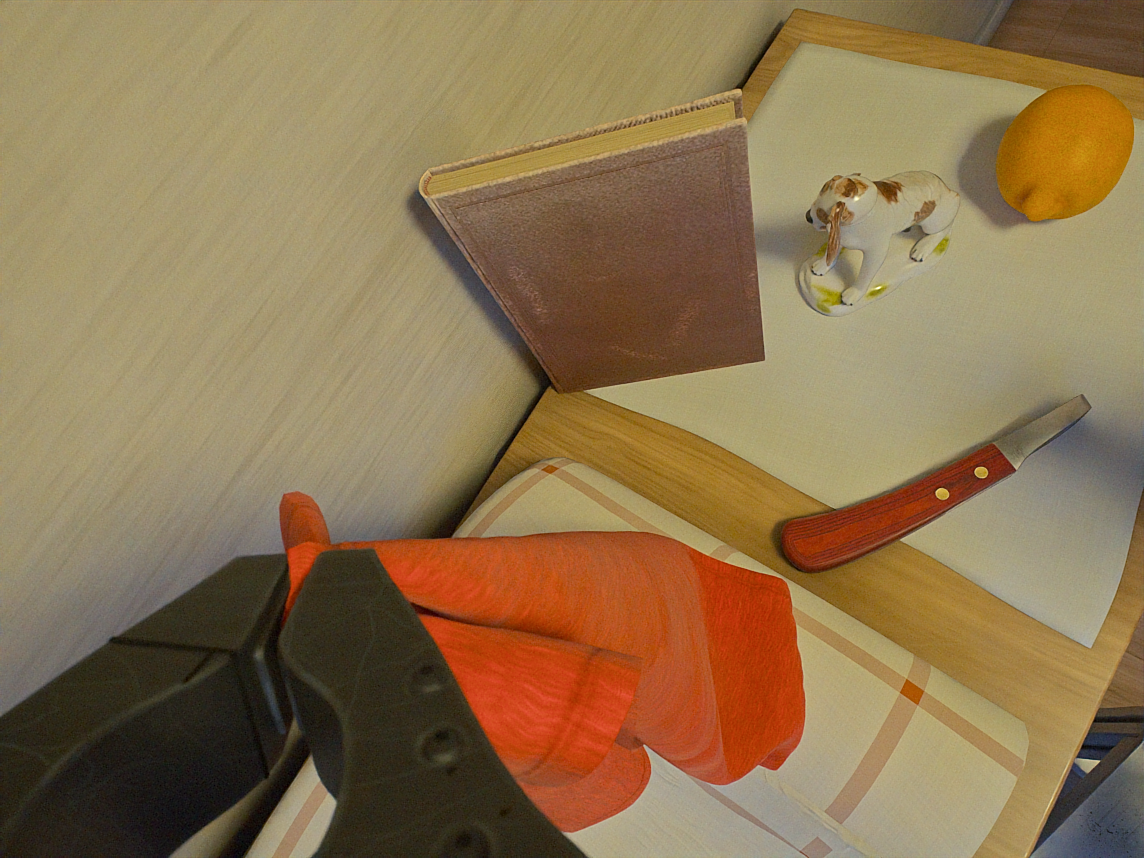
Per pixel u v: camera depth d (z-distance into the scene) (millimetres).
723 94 335
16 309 266
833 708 373
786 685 371
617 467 544
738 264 427
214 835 511
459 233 389
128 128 270
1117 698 1047
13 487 293
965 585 453
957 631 445
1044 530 451
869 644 394
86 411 304
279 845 440
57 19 239
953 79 580
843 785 366
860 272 505
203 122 291
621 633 200
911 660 392
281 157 326
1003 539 455
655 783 438
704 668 292
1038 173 474
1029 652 431
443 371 492
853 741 366
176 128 284
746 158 347
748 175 358
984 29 1410
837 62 616
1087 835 634
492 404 562
